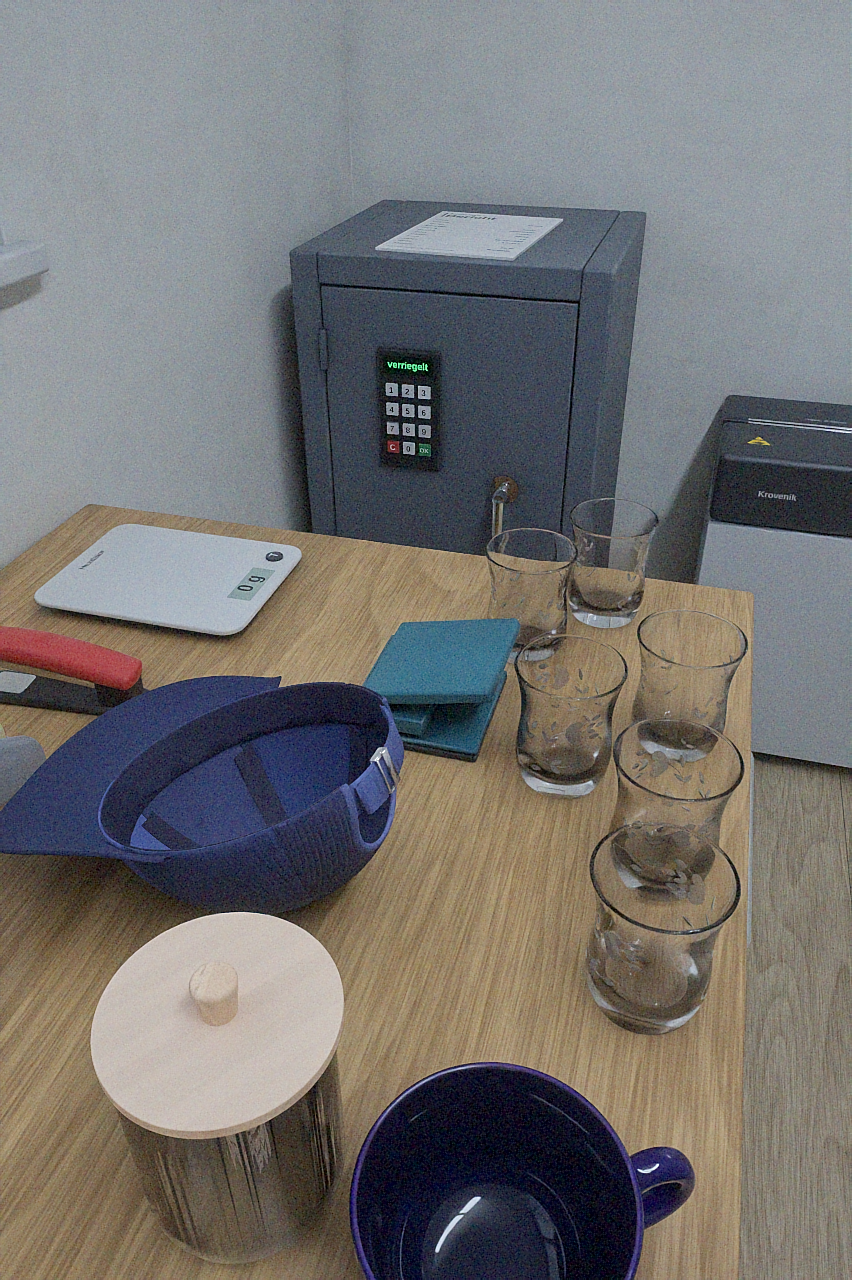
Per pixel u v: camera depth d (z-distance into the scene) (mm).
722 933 612
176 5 1162
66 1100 521
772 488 1551
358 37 1642
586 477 1485
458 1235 456
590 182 1664
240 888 544
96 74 1040
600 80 1578
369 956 598
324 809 529
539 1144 458
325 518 1659
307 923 620
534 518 1550
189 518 1098
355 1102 520
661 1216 442
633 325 1747
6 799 712
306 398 1544
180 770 670
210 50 1249
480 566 1003
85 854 536
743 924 618
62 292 1041
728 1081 529
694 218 1650
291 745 683
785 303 1682
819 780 1821
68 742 688
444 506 1584
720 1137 503
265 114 1418
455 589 965
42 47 955
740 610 930
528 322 1383
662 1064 537
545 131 1641
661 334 1768
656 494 1939
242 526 1081
